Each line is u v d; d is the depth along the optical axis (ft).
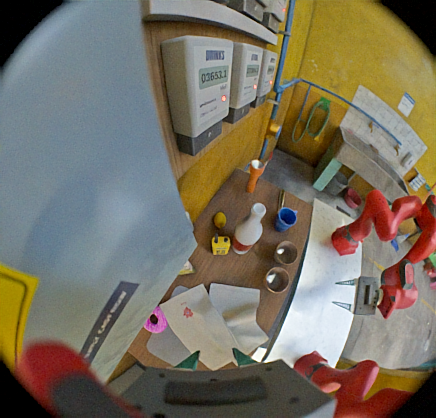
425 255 0.572
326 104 3.732
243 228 1.302
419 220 0.870
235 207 2.171
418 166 2.305
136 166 0.250
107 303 0.303
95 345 0.262
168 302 1.466
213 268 1.736
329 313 1.667
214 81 0.581
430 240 0.520
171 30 0.296
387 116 2.399
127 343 0.521
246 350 1.228
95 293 0.251
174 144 0.867
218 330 1.275
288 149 6.803
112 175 0.207
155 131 0.245
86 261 0.209
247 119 1.875
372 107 2.669
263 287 1.633
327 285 1.912
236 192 2.306
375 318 2.902
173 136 0.817
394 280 0.792
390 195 3.383
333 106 3.836
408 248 4.362
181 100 0.571
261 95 1.240
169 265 0.645
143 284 0.481
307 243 2.311
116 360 0.441
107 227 0.242
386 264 4.059
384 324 2.602
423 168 2.087
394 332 2.134
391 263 4.047
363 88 2.391
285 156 6.912
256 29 0.525
